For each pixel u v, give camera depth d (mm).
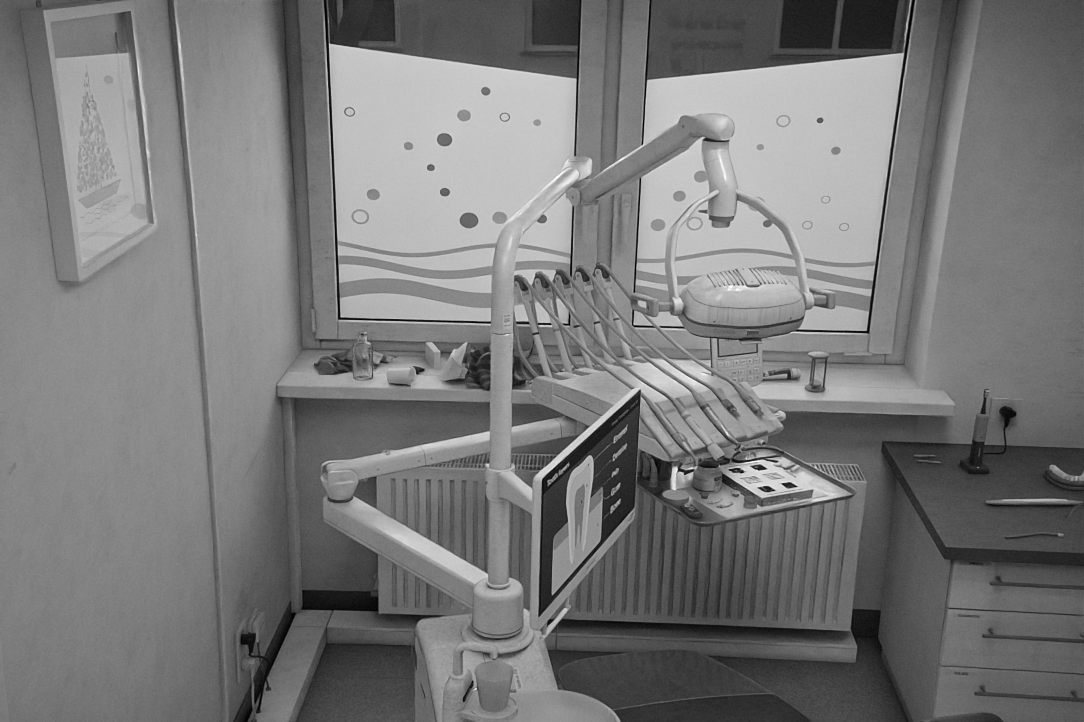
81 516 2353
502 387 2584
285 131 3803
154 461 2734
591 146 3824
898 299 3958
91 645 2439
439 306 4048
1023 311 3746
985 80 3520
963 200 3638
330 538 4102
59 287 2214
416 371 3886
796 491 3212
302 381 3812
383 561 3926
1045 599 3301
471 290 4025
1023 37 3478
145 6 2605
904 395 3781
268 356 3680
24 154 2069
